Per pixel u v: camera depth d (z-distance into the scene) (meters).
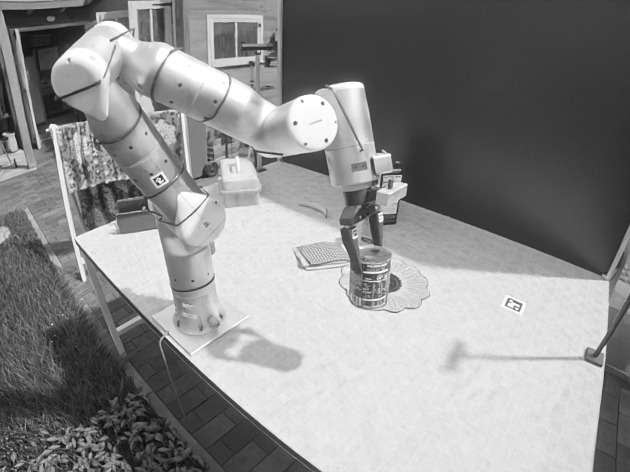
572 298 1.161
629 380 1.644
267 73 4.927
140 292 1.146
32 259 2.461
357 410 0.810
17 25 4.637
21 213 3.076
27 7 4.443
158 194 0.701
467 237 1.525
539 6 1.076
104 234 1.455
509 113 1.325
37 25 4.867
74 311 2.098
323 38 1.745
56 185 3.879
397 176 1.483
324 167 2.077
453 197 1.634
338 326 1.055
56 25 5.099
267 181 1.986
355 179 0.679
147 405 1.585
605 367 1.733
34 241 2.700
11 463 1.206
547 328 1.035
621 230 1.170
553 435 0.710
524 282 1.248
